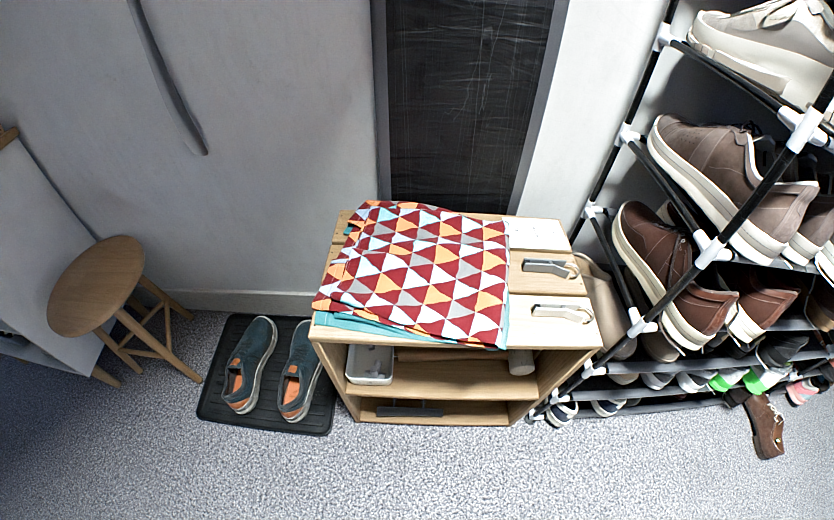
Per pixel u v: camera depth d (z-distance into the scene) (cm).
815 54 13.1
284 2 35.7
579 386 70.4
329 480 75.1
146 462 73.9
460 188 60.7
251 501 70.9
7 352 73.1
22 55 31.8
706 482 68.4
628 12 32.8
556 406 76.7
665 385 68.9
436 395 62.5
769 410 69.2
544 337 43.2
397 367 66.0
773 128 40.0
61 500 62.5
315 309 45.0
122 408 82.6
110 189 62.4
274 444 80.0
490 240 50.3
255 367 87.3
